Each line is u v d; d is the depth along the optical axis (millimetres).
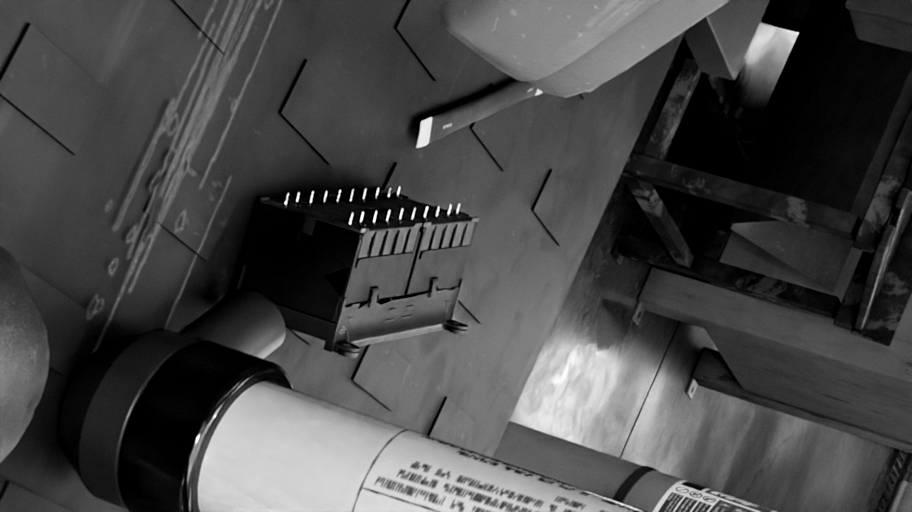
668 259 3392
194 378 657
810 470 5196
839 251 3299
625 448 3808
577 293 3331
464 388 978
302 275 742
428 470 631
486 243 947
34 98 613
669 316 3627
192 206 710
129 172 672
